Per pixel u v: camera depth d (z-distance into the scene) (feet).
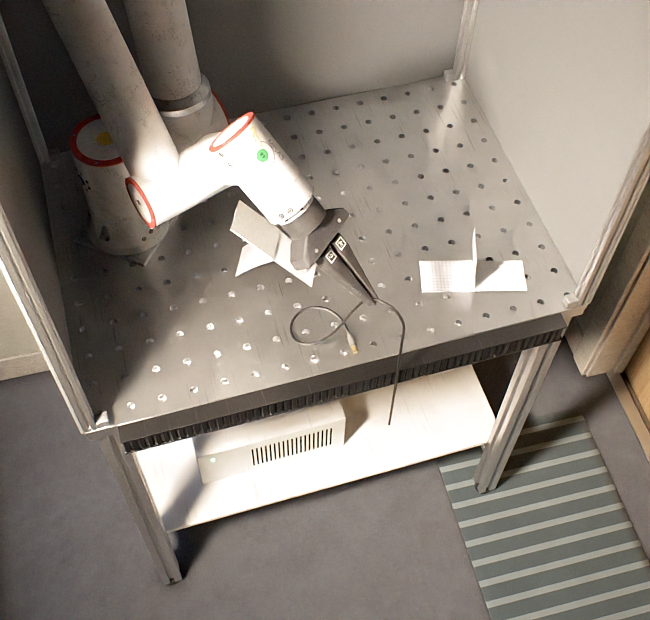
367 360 4.849
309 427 6.392
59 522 7.240
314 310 5.019
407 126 5.818
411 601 6.949
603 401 7.944
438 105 5.932
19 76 4.998
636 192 4.271
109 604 6.892
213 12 5.113
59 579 6.989
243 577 7.026
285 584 7.002
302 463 6.737
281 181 4.003
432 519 7.316
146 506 5.624
